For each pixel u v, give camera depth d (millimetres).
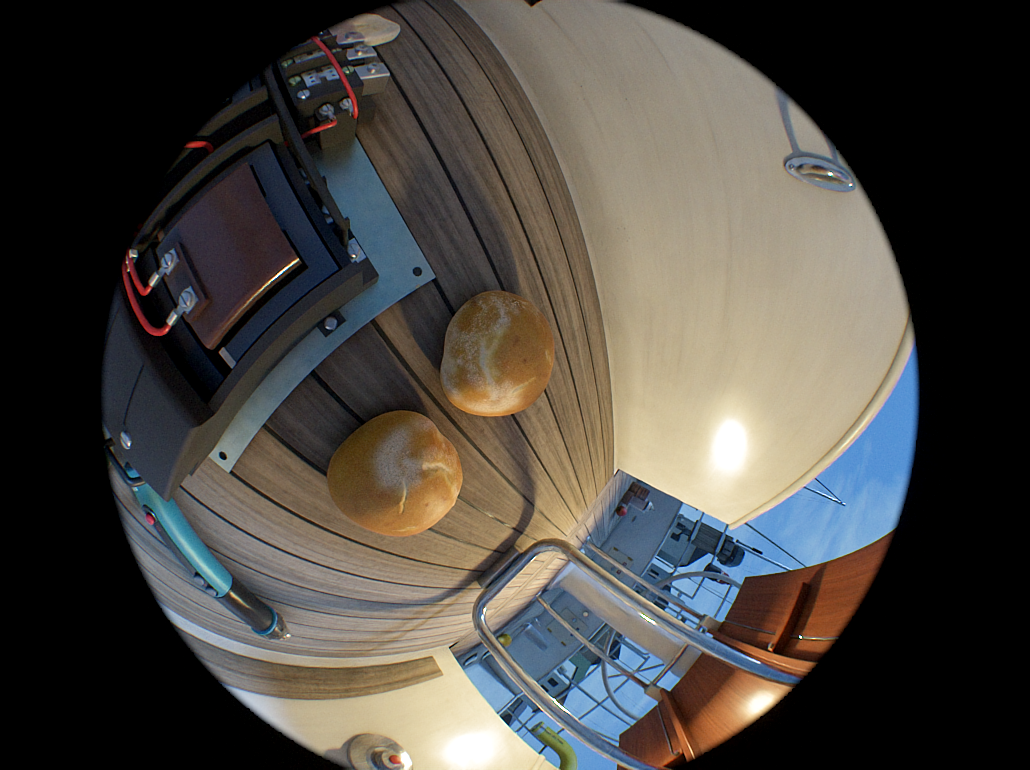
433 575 216
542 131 124
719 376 213
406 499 101
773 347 129
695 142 65
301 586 100
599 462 464
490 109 88
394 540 165
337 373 107
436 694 172
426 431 122
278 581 83
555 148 147
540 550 307
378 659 191
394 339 126
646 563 1130
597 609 558
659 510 1379
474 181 116
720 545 1088
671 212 137
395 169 82
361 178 71
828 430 84
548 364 145
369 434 104
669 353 262
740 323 153
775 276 92
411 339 133
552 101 101
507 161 122
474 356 121
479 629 222
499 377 125
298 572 99
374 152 67
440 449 127
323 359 99
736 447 239
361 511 91
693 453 334
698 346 217
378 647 182
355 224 83
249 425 71
